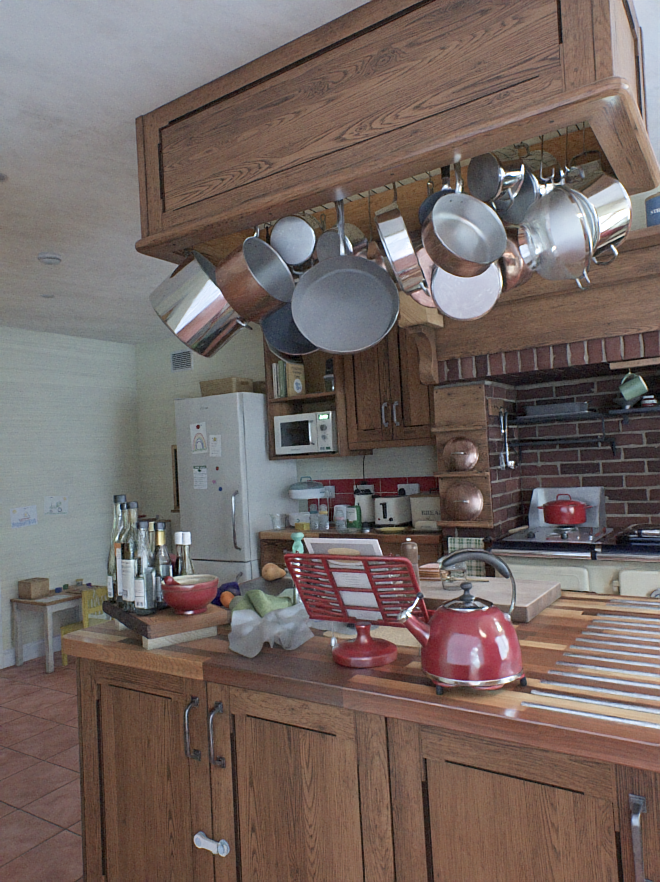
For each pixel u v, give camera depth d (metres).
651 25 1.758
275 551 4.236
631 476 3.505
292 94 1.739
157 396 5.677
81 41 1.691
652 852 1.037
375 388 4.105
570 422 3.680
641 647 1.464
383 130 1.588
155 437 5.694
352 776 1.354
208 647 1.648
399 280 1.642
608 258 2.849
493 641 1.226
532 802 1.149
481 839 1.201
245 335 5.118
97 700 1.801
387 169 1.555
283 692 1.397
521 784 1.159
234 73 1.840
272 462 4.538
